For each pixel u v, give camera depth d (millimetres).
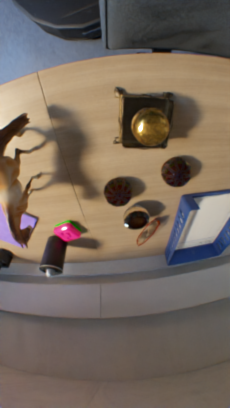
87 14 375
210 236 533
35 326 454
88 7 356
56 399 184
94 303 480
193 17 133
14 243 507
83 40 588
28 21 482
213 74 192
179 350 356
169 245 525
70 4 343
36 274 608
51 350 390
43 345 402
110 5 120
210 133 268
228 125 253
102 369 342
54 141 273
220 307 429
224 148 290
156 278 524
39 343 406
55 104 226
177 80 204
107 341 410
